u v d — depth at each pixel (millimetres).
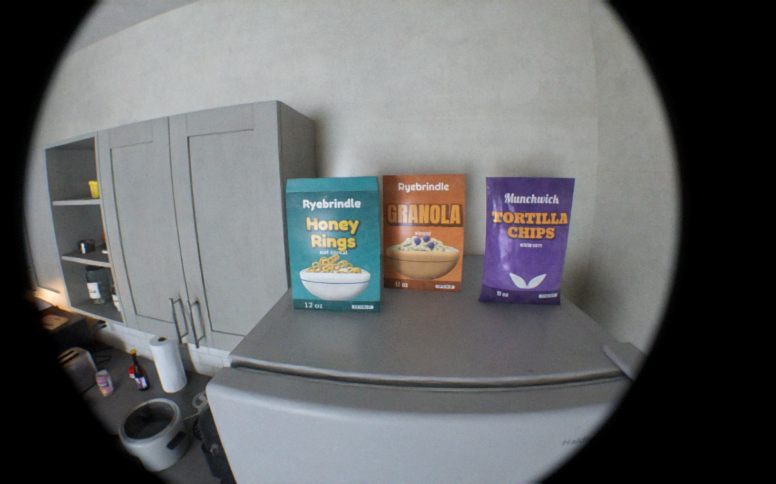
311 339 457
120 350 1334
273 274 710
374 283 538
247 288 740
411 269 641
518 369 346
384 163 933
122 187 774
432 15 829
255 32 938
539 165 844
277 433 325
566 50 766
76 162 978
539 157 840
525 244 497
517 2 770
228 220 718
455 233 602
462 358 387
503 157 862
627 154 655
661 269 526
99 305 975
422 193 608
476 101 850
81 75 1120
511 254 508
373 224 521
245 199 700
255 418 327
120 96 1086
